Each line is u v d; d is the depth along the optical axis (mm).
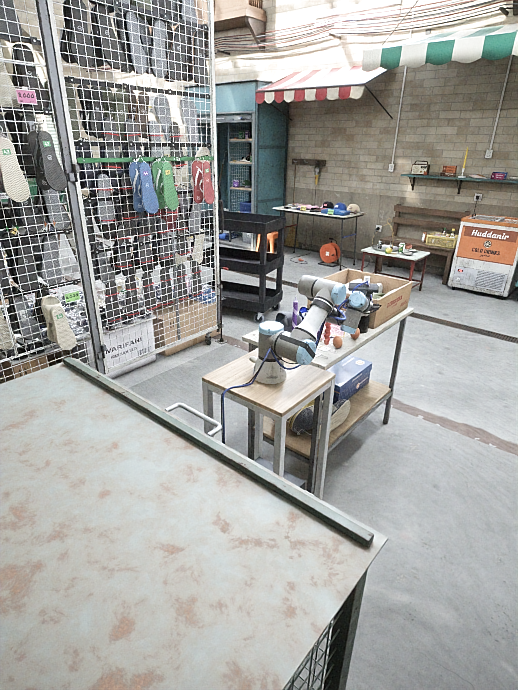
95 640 533
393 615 1594
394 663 1447
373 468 2318
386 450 2457
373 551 657
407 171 5661
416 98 5316
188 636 539
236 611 569
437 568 1775
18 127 2241
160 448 868
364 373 2524
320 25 5742
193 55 2768
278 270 4269
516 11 4411
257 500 746
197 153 3106
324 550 657
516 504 2101
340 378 2391
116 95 2586
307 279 1565
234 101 6156
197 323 3647
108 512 717
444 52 3771
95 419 955
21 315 2411
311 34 5771
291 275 5694
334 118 6059
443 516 2025
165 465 823
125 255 2834
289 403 1457
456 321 4293
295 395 1504
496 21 4590
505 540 1908
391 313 2204
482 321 4305
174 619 558
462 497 2137
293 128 6514
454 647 1496
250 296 4473
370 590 1682
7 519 700
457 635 1533
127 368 3219
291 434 2153
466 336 3957
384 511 2047
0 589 591
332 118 6077
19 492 754
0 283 2358
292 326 2011
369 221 6218
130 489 765
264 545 663
